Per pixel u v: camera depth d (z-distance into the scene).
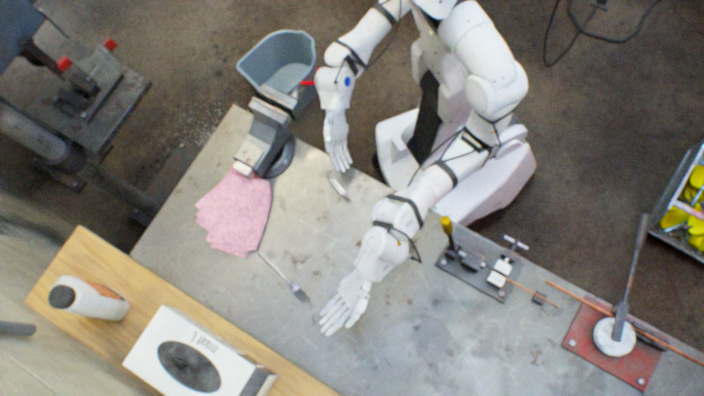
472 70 1.158
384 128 2.285
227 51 2.922
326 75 1.550
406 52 2.804
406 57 2.796
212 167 1.744
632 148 2.533
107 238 2.690
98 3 3.106
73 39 3.053
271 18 2.952
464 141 1.384
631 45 2.680
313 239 1.640
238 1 3.007
